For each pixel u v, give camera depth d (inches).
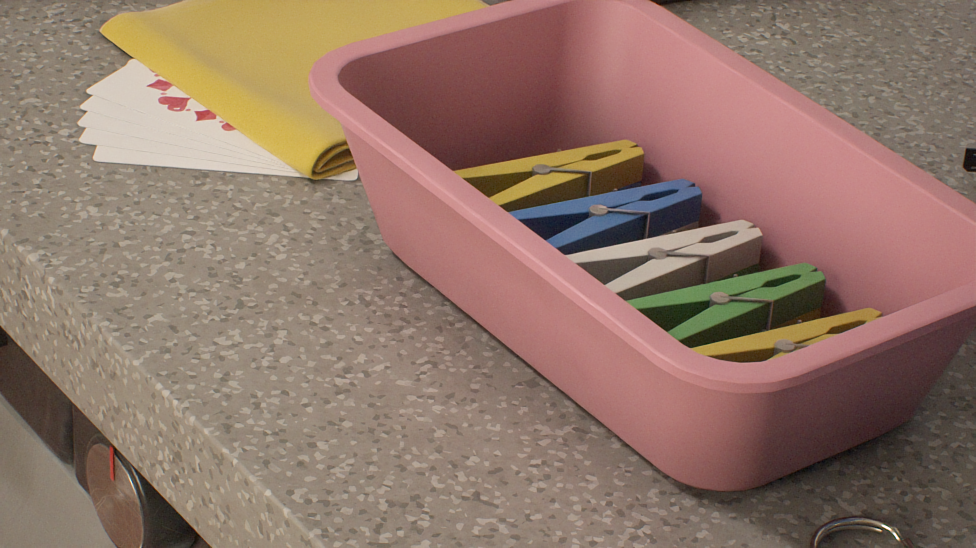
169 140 33.57
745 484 27.48
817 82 36.30
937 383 29.93
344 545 26.63
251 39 35.80
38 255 31.05
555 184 31.37
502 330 29.55
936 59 37.21
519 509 27.36
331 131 33.19
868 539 27.28
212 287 30.69
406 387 29.17
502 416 28.81
